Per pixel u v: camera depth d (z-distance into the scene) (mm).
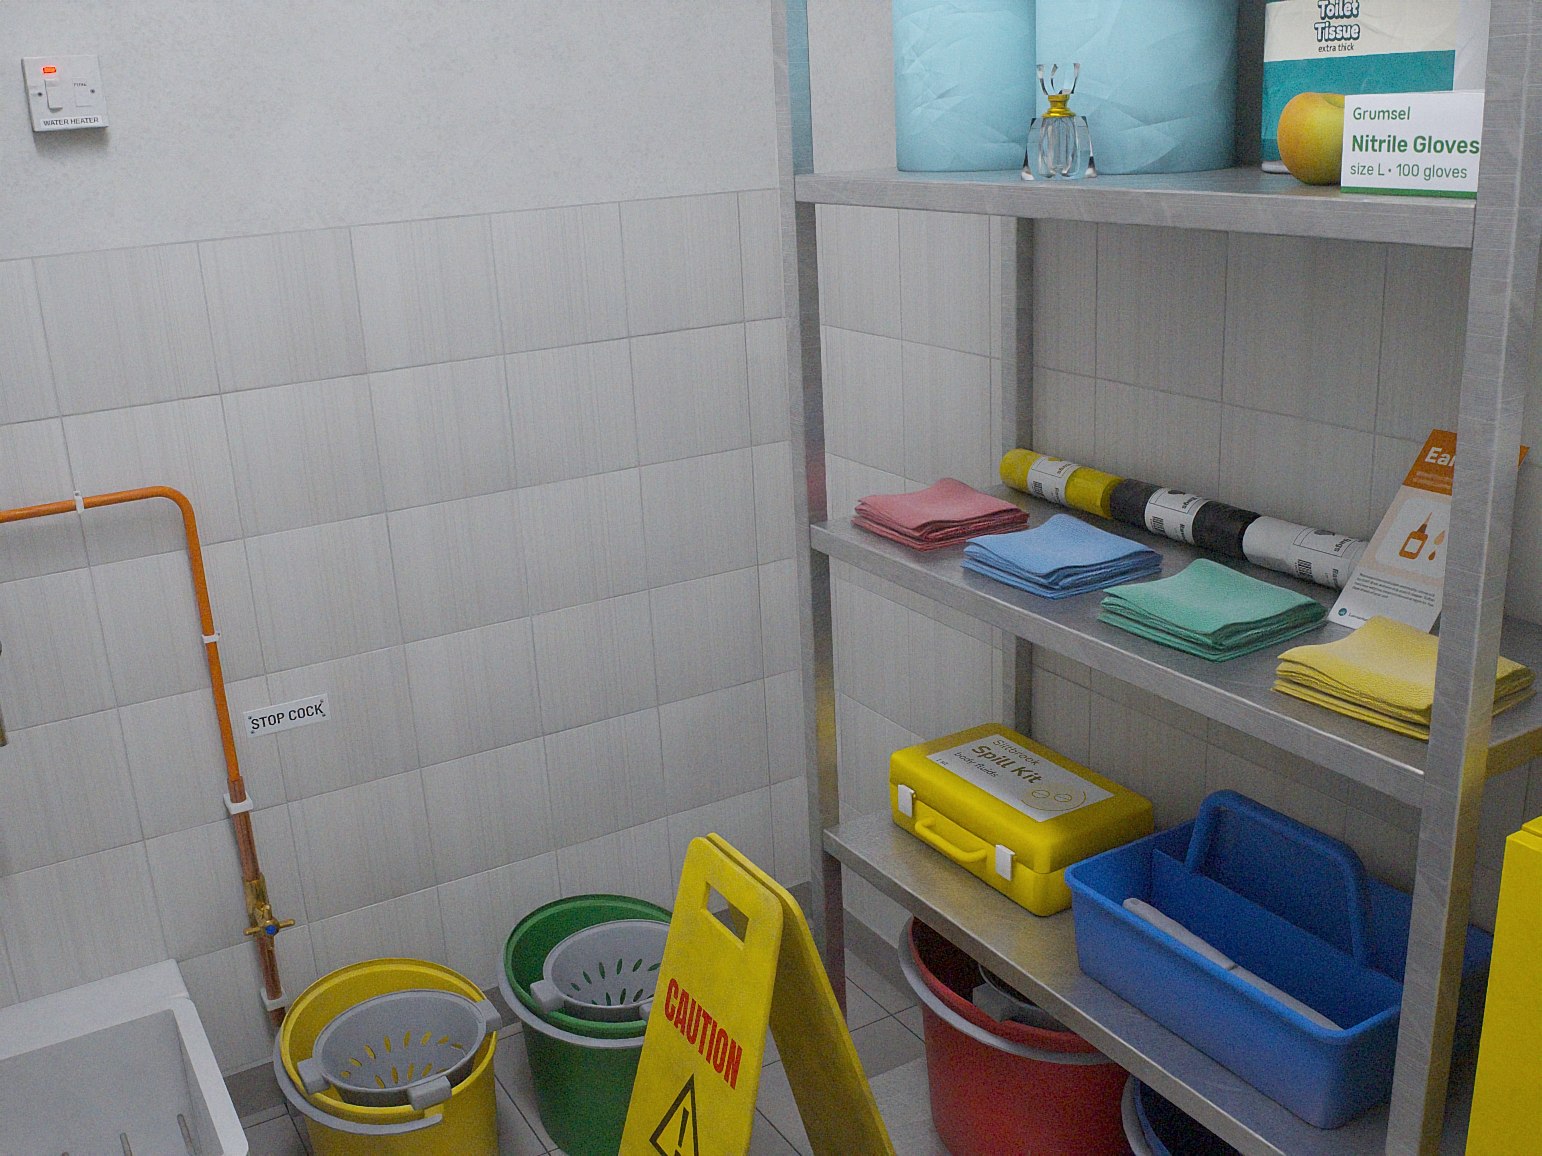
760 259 2329
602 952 2162
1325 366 1475
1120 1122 1714
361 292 2028
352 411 2061
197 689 2045
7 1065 1895
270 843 2150
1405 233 983
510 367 2163
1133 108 1340
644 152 2190
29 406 1850
